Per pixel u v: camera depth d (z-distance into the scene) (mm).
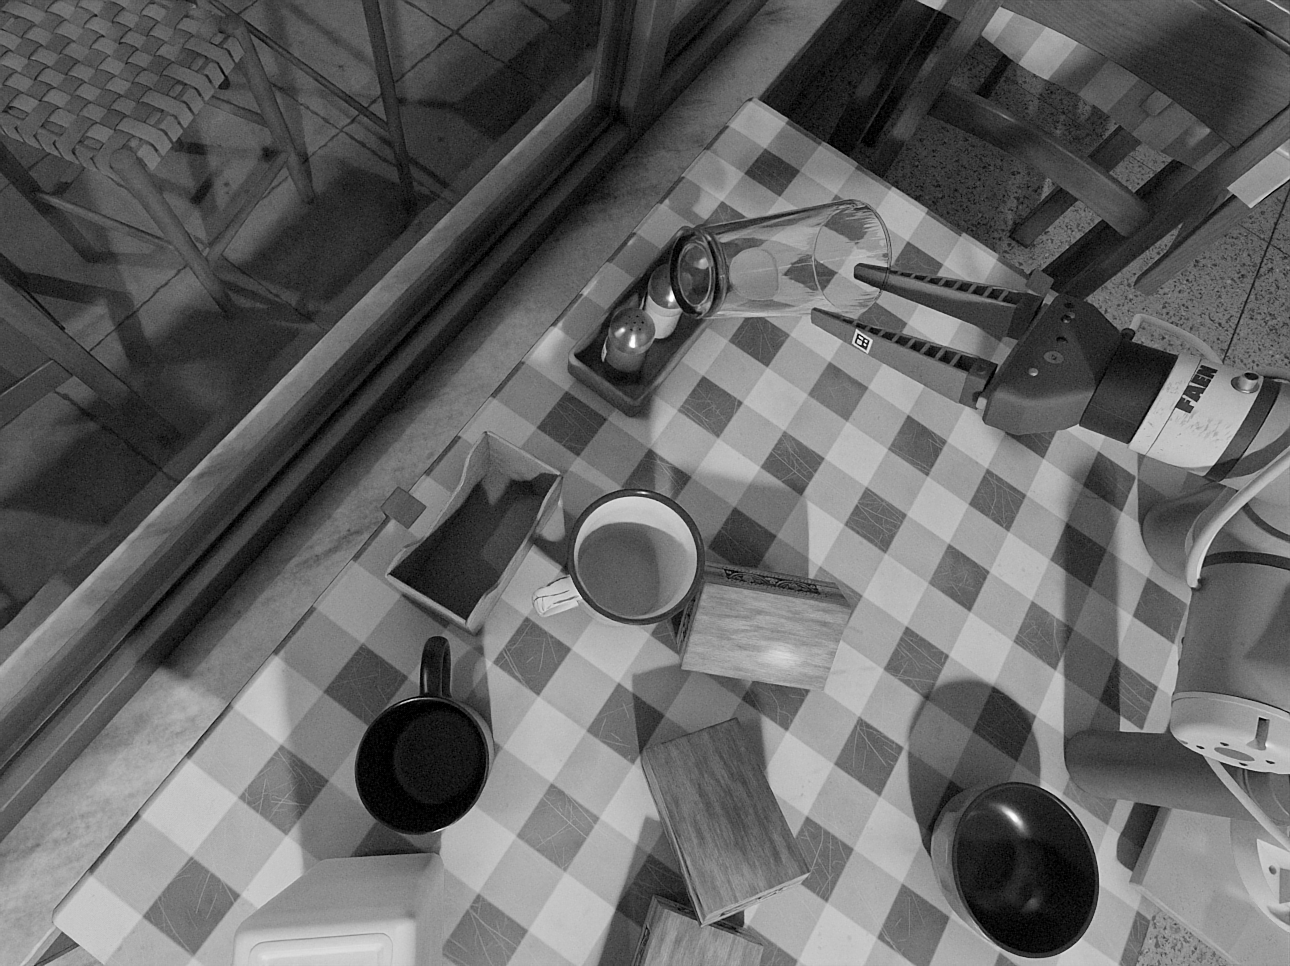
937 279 514
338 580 561
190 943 473
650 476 623
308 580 791
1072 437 697
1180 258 1202
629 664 571
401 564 503
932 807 568
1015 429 442
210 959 472
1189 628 436
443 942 494
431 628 559
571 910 511
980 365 449
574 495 608
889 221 749
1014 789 538
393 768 517
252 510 757
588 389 641
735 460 639
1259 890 549
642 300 632
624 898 518
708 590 520
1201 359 406
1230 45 797
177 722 728
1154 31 827
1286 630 398
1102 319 452
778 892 479
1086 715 610
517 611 572
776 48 1143
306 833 503
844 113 1234
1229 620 413
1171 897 549
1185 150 934
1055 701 610
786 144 762
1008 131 992
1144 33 833
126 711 725
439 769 522
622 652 573
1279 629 399
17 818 674
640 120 999
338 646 545
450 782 521
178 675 742
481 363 900
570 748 545
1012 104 1904
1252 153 837
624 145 1005
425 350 847
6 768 650
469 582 570
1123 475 691
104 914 471
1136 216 970
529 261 956
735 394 659
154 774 711
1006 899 544
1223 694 395
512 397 628
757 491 633
